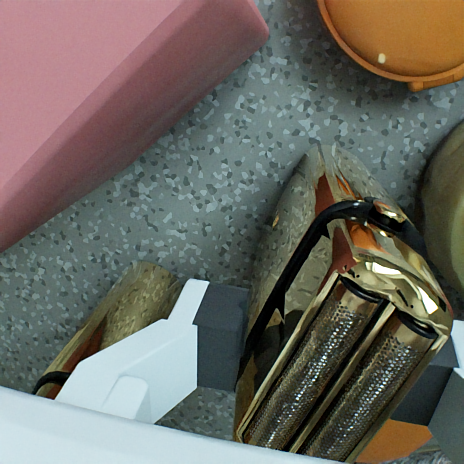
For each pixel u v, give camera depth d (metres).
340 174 0.123
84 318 0.212
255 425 0.093
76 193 0.115
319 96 0.167
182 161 0.181
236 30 0.082
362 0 0.135
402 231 0.099
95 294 0.207
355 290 0.077
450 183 0.146
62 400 0.073
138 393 0.075
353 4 0.136
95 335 0.142
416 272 0.078
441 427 0.090
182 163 0.182
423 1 0.132
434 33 0.135
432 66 0.140
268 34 0.155
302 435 0.090
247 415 0.094
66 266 0.203
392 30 0.137
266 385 0.091
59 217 0.196
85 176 0.100
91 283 0.205
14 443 0.057
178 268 0.197
